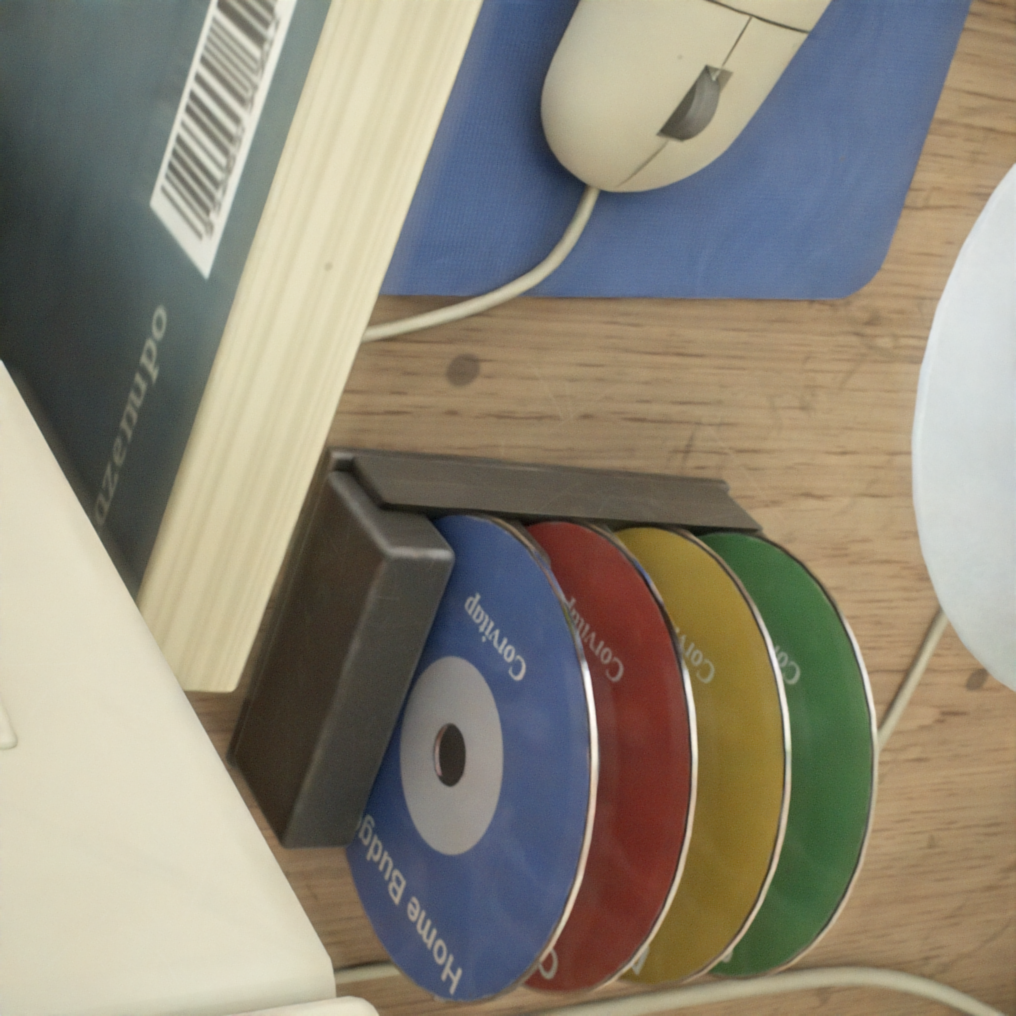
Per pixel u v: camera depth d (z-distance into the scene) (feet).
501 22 1.466
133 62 0.940
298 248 0.821
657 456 1.792
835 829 1.578
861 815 1.554
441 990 1.549
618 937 1.510
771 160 1.653
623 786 1.516
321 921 1.917
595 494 1.704
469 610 1.547
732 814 1.546
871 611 2.050
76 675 0.554
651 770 1.487
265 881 0.498
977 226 0.378
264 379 0.847
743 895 1.529
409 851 1.603
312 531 1.612
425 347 1.609
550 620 1.450
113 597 0.597
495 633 1.513
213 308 0.841
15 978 0.445
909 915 2.390
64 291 0.991
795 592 1.636
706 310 1.726
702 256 1.674
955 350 0.380
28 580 0.591
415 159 0.824
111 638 0.575
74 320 0.976
